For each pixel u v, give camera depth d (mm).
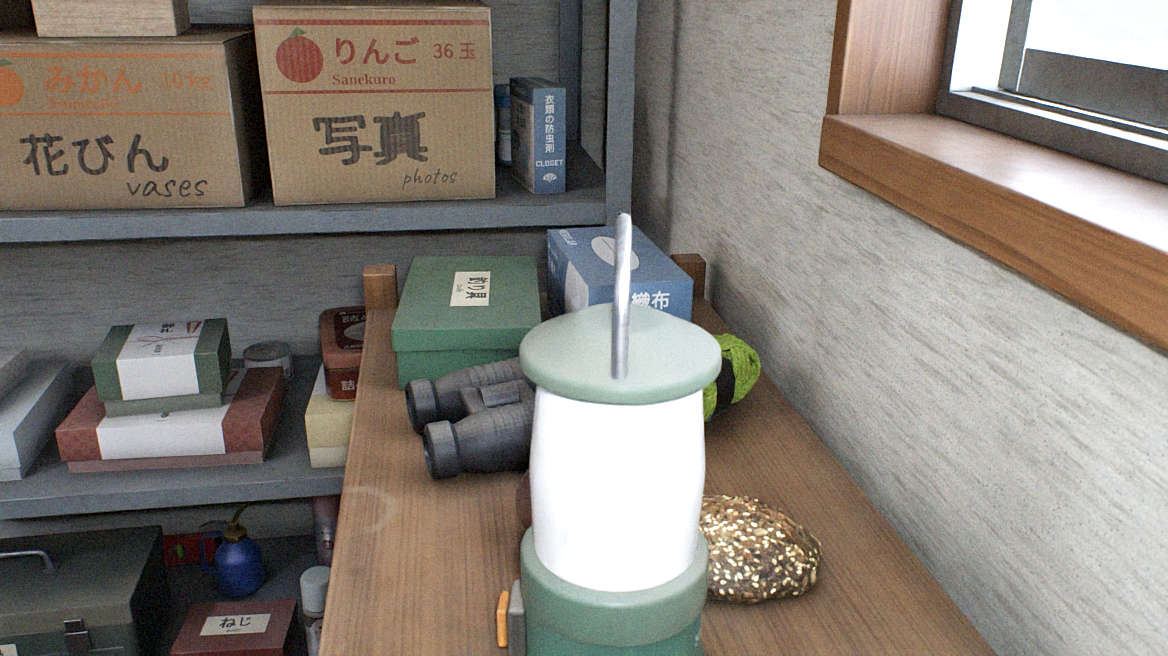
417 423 802
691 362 446
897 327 727
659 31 1416
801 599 618
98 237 1238
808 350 904
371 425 836
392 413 858
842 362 829
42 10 1202
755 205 1033
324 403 1447
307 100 1244
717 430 837
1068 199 512
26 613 1487
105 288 1762
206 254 1770
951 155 623
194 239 1756
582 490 457
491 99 1291
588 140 1810
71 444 1400
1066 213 487
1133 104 628
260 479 1412
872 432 778
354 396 1451
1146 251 433
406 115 1276
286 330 1850
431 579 632
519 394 796
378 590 621
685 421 458
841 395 834
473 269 1044
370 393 897
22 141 1213
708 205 1208
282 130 1251
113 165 1236
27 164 1223
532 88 1324
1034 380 562
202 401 1455
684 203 1323
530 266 1057
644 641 481
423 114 1279
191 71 1205
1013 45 751
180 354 1418
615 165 1315
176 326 1522
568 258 975
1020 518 583
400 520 697
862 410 794
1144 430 476
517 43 1723
